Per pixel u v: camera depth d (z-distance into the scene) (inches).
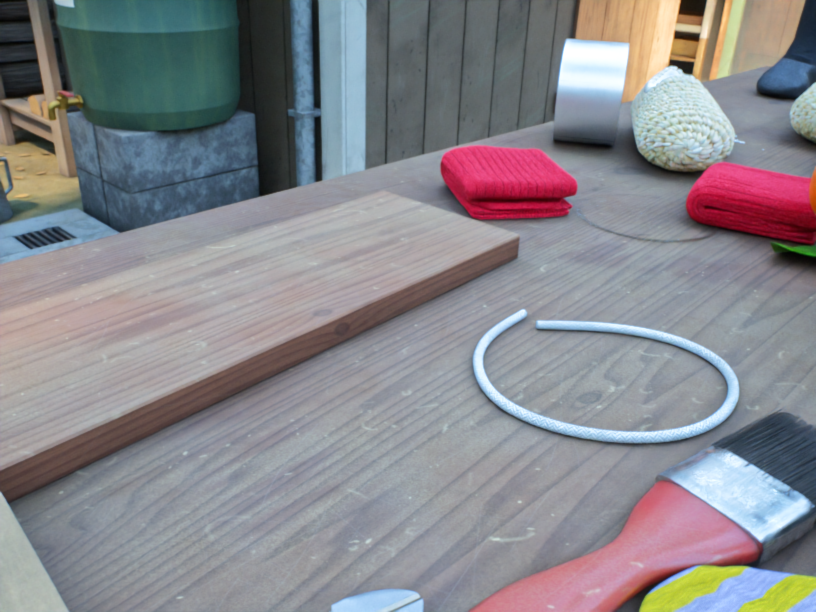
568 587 10.34
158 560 11.29
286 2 99.09
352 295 17.81
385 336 17.62
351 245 20.56
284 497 12.61
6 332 15.74
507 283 20.45
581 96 31.46
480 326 18.21
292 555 11.46
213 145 101.29
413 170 29.54
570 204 25.35
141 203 96.53
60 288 19.33
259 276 18.59
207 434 14.07
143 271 18.64
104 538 11.65
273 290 17.92
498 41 116.20
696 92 30.98
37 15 112.46
